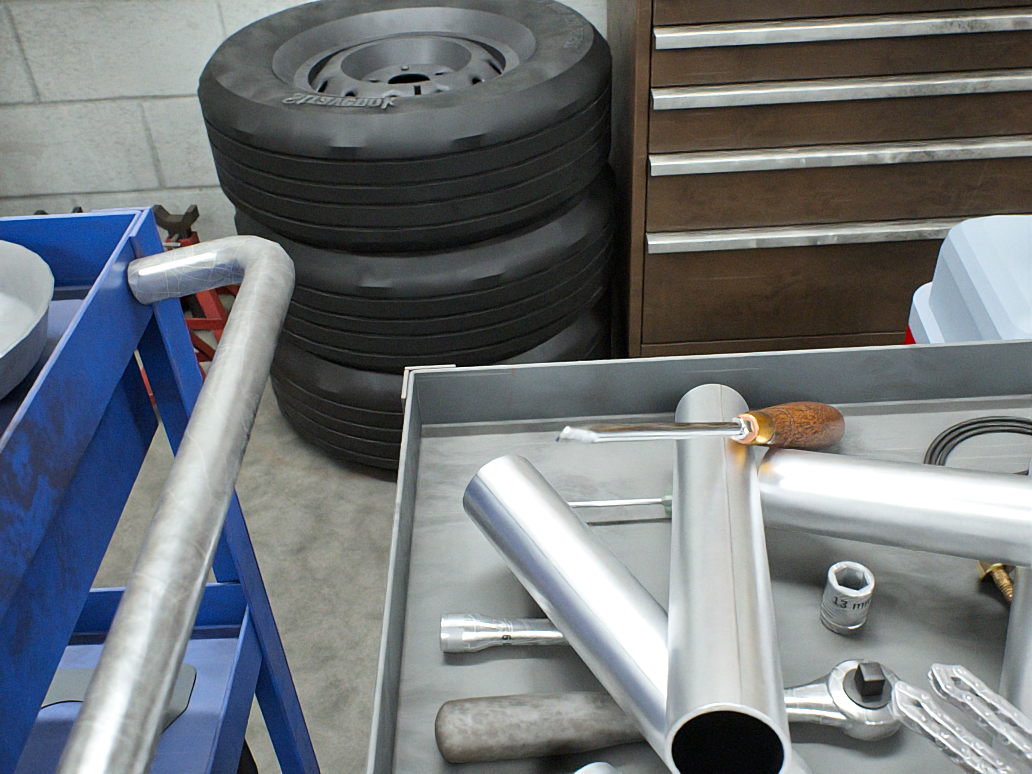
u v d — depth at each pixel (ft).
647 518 1.746
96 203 7.127
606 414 1.968
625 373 1.908
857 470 1.522
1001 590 1.557
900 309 5.824
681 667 1.115
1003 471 1.798
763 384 1.932
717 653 1.102
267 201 4.916
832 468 1.541
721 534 1.319
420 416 1.958
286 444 6.143
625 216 5.750
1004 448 1.847
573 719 1.359
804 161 5.151
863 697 1.366
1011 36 4.869
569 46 5.094
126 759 0.809
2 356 1.303
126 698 0.845
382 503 5.688
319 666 4.809
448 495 1.815
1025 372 1.929
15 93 6.629
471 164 4.648
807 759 1.366
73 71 6.550
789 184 5.322
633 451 1.887
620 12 5.471
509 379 1.910
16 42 6.436
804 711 1.372
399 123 4.524
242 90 4.839
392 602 1.469
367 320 5.112
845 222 5.488
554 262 5.186
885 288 5.733
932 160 5.165
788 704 1.376
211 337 7.126
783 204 5.393
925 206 5.420
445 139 4.542
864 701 1.361
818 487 1.535
